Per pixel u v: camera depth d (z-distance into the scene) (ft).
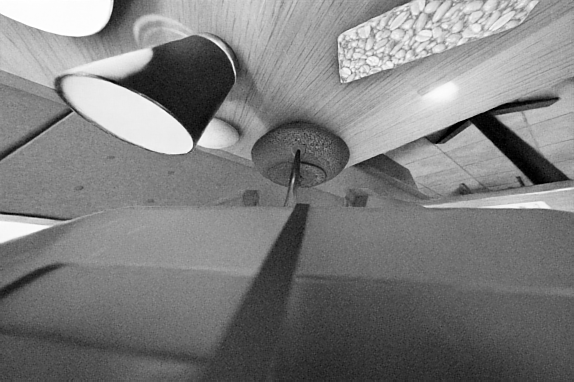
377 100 0.585
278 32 0.430
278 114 0.701
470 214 0.172
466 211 0.180
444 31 0.365
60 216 1.546
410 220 0.166
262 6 0.387
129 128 0.319
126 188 1.872
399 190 3.087
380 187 3.050
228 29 0.437
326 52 0.461
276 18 0.404
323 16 0.391
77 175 1.705
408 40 0.388
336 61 0.480
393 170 3.696
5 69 0.643
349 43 0.407
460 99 0.546
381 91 0.551
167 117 0.275
